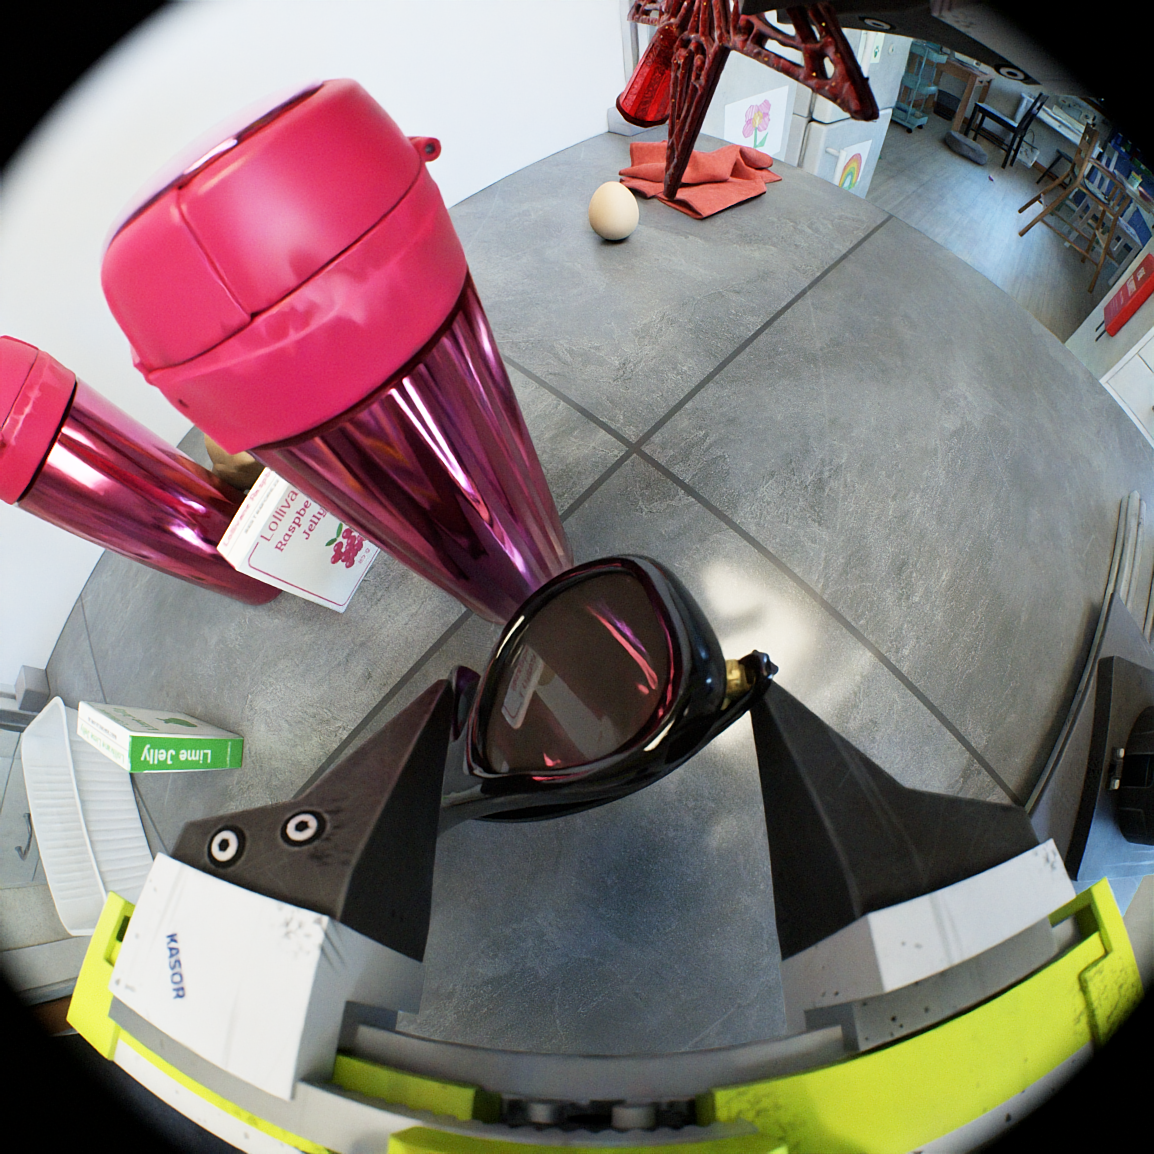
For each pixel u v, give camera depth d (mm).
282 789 228
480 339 88
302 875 50
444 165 331
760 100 620
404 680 240
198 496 183
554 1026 174
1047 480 229
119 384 240
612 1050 166
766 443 258
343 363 61
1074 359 258
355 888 51
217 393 54
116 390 240
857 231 318
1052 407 246
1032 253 1354
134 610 280
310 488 89
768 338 282
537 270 325
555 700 94
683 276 307
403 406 76
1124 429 230
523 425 130
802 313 287
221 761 216
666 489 256
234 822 56
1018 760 184
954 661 208
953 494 236
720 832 201
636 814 209
